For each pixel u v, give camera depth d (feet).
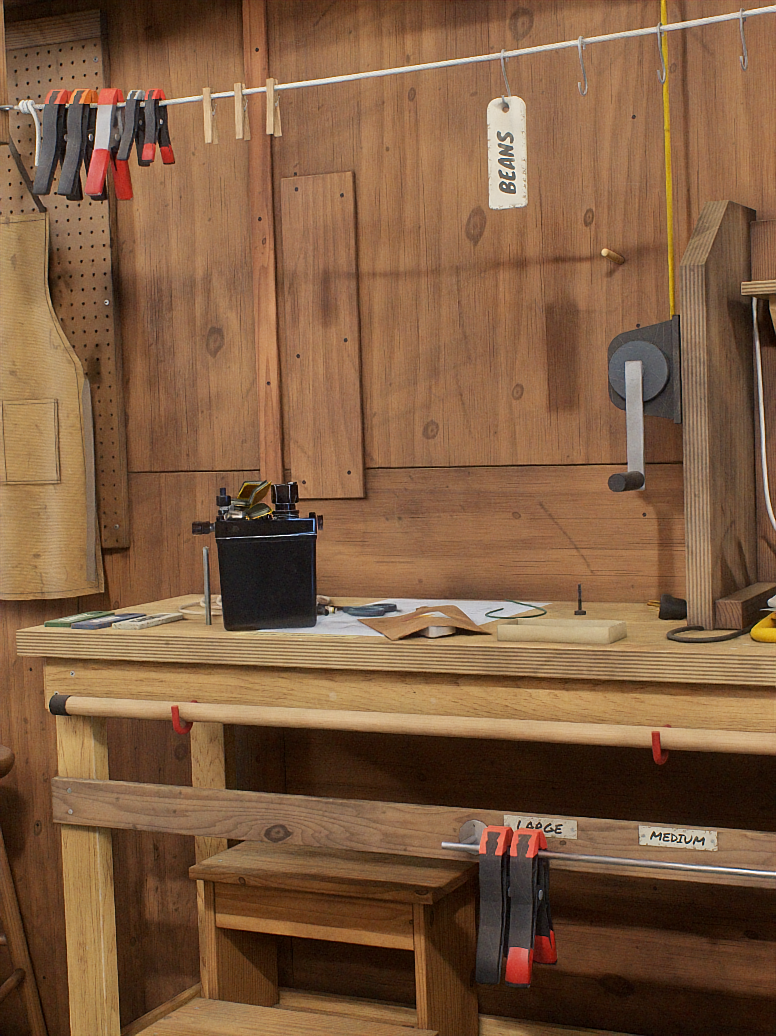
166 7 9.799
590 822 7.375
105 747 8.676
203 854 9.836
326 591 9.617
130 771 10.297
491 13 8.936
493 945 7.262
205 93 7.652
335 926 8.810
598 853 7.369
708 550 7.626
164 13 9.807
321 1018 8.808
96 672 8.464
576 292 8.842
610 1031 9.002
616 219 8.720
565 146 8.811
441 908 8.769
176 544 10.034
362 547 9.497
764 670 6.892
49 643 8.455
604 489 8.853
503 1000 9.319
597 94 8.716
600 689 7.311
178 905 10.214
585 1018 9.115
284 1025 8.726
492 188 7.088
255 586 8.176
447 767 9.365
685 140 8.535
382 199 9.289
